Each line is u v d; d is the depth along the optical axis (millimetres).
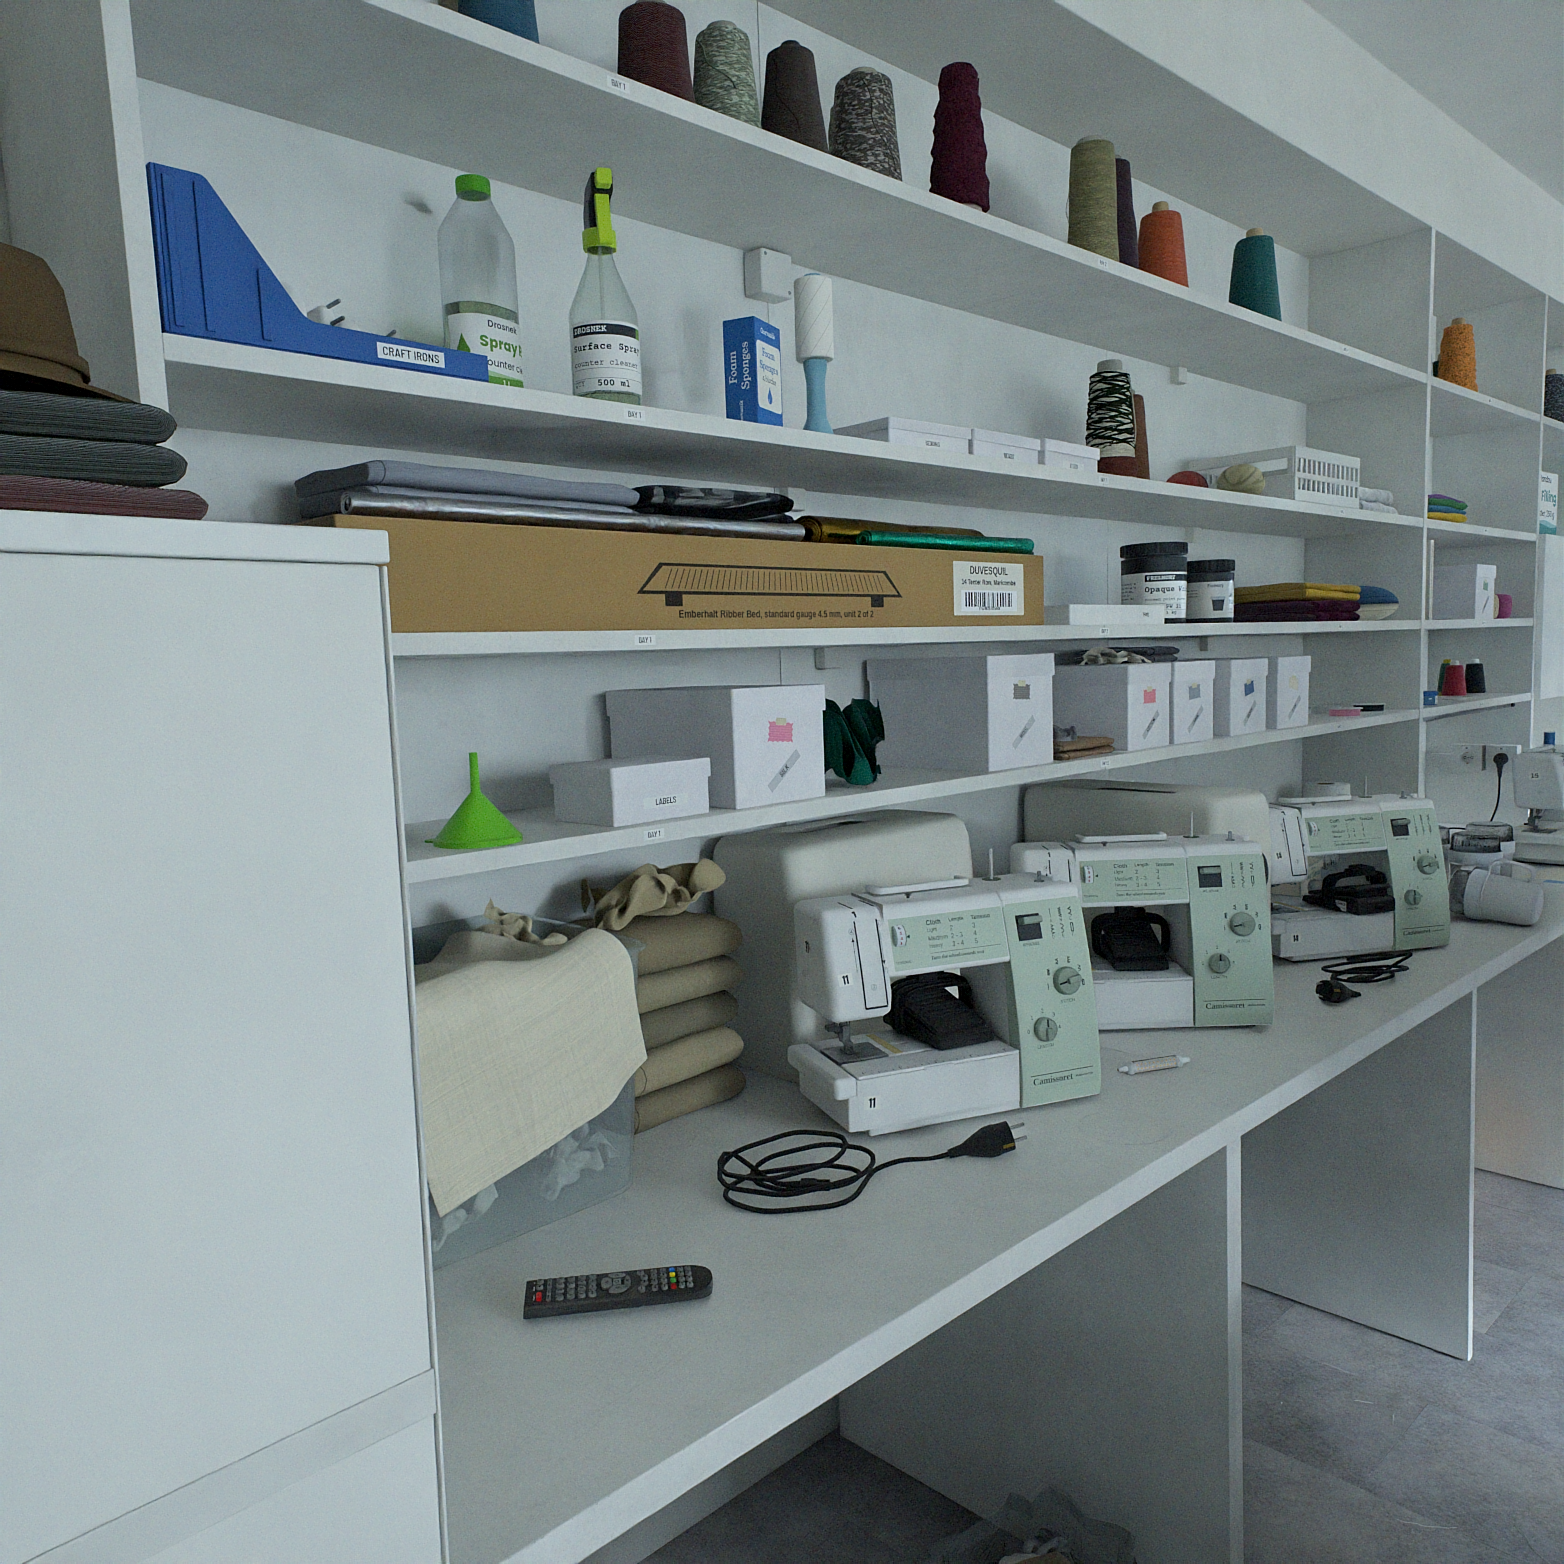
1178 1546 1698
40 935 642
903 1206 1360
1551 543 3775
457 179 1423
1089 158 2078
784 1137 1440
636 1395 1029
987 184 1868
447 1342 1121
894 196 1672
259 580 710
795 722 1618
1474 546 3855
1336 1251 2476
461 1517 892
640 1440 971
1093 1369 1767
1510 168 3385
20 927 636
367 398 1212
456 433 1404
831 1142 1453
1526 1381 2265
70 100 1072
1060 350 2465
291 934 733
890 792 1725
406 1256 796
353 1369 774
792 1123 1611
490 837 1304
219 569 694
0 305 813
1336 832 2343
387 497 1224
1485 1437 2112
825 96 1974
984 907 1615
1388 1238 2401
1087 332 2428
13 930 633
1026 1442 1866
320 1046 748
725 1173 1389
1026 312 2267
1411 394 3084
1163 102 2265
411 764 1530
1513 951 2396
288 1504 750
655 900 1608
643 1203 1390
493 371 1425
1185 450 2832
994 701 1924
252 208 1369
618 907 1567
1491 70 2816
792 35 1918
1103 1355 1753
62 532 633
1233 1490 1642
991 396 2315
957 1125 1586
